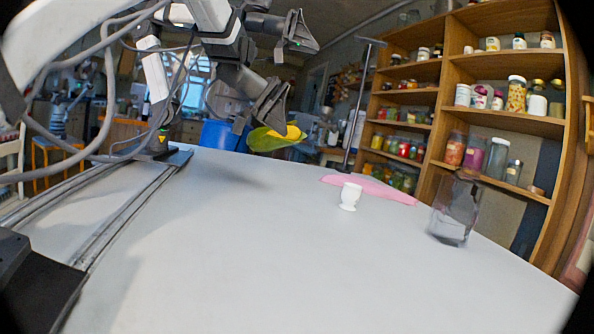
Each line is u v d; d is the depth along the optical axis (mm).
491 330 178
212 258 270
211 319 177
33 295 87
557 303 188
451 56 968
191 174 585
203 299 199
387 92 1508
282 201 541
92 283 160
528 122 609
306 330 189
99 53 2967
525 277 304
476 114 863
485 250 441
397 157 1346
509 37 803
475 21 879
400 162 1718
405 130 1610
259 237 352
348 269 309
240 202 477
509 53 632
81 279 133
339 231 437
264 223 406
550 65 493
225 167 739
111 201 327
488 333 174
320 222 463
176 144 943
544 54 466
